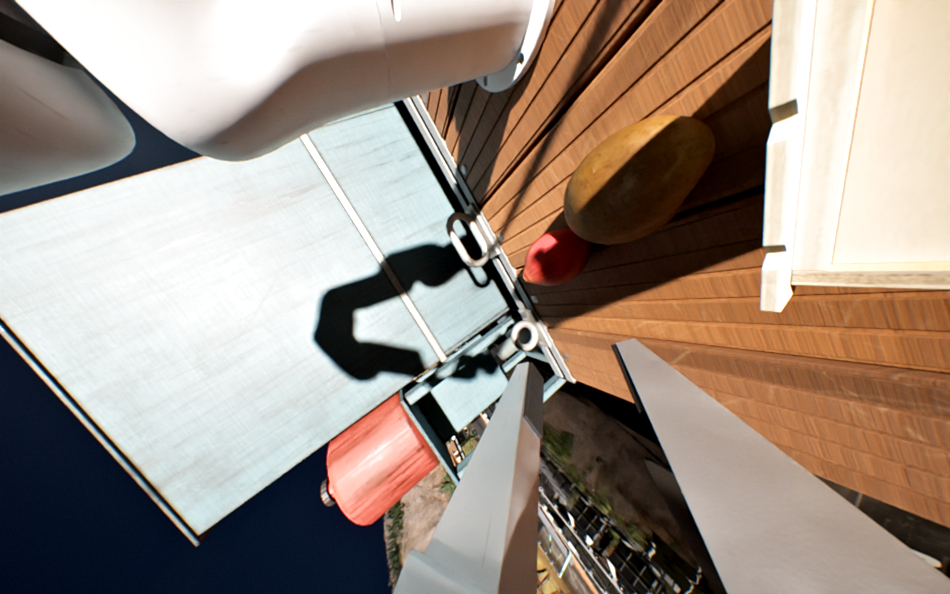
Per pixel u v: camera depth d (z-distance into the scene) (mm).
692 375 228
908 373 125
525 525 58
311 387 489
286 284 484
